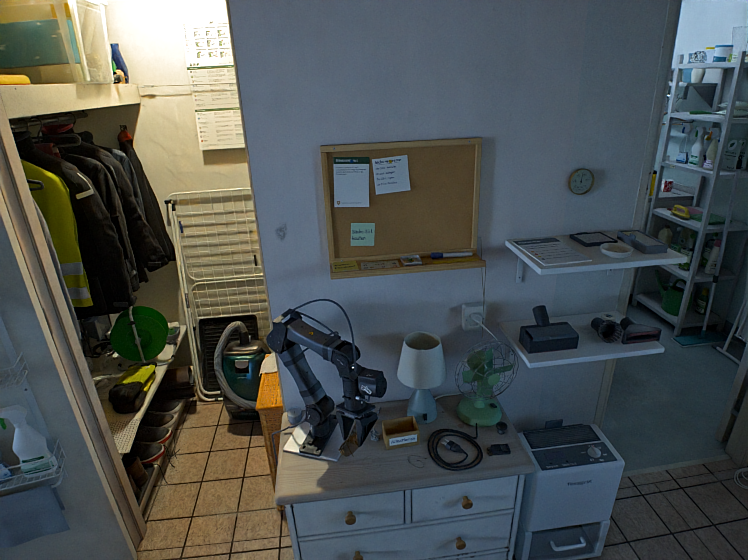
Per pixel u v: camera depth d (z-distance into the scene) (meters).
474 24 1.233
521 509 1.664
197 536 1.923
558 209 1.478
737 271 3.079
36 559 1.610
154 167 2.468
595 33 1.277
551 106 1.345
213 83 2.332
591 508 1.621
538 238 1.494
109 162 2.020
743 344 3.102
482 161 1.386
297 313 1.416
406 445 1.464
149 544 1.888
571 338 1.421
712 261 3.094
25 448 1.379
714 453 2.220
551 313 1.633
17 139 1.635
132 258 2.112
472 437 1.486
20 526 1.464
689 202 3.440
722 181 3.172
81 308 1.889
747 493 1.987
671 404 2.578
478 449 1.436
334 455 1.433
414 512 1.417
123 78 2.146
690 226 3.021
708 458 2.193
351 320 1.546
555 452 1.601
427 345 1.571
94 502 1.618
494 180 1.414
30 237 1.364
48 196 1.614
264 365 2.059
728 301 3.172
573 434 1.680
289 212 1.377
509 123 1.351
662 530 1.853
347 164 1.331
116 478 1.762
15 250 1.258
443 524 1.456
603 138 1.402
